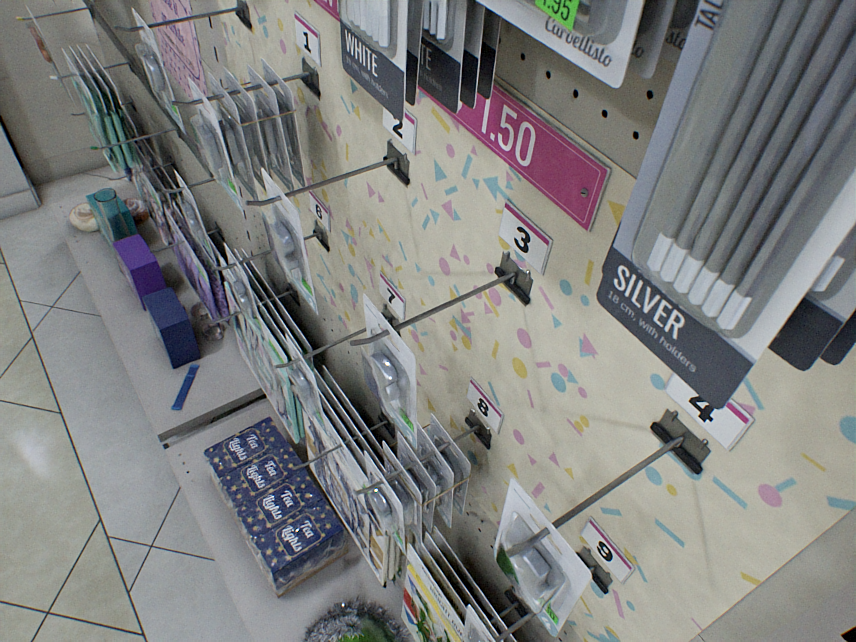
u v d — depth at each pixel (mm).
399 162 613
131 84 1631
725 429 396
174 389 1565
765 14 172
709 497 434
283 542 1225
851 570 361
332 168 756
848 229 183
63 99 2145
